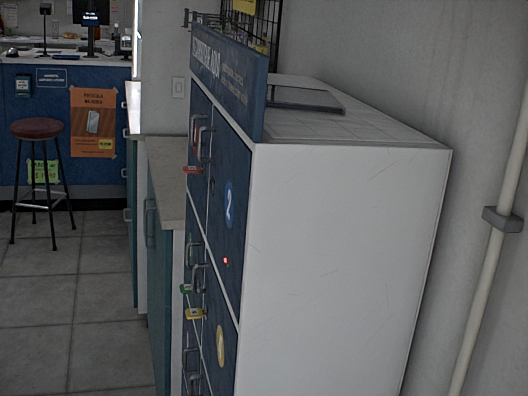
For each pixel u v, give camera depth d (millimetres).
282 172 558
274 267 599
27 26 4562
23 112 3051
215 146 743
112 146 3300
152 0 1853
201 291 821
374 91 832
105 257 2894
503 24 540
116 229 3234
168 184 1537
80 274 2696
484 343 582
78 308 2415
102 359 2108
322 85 958
